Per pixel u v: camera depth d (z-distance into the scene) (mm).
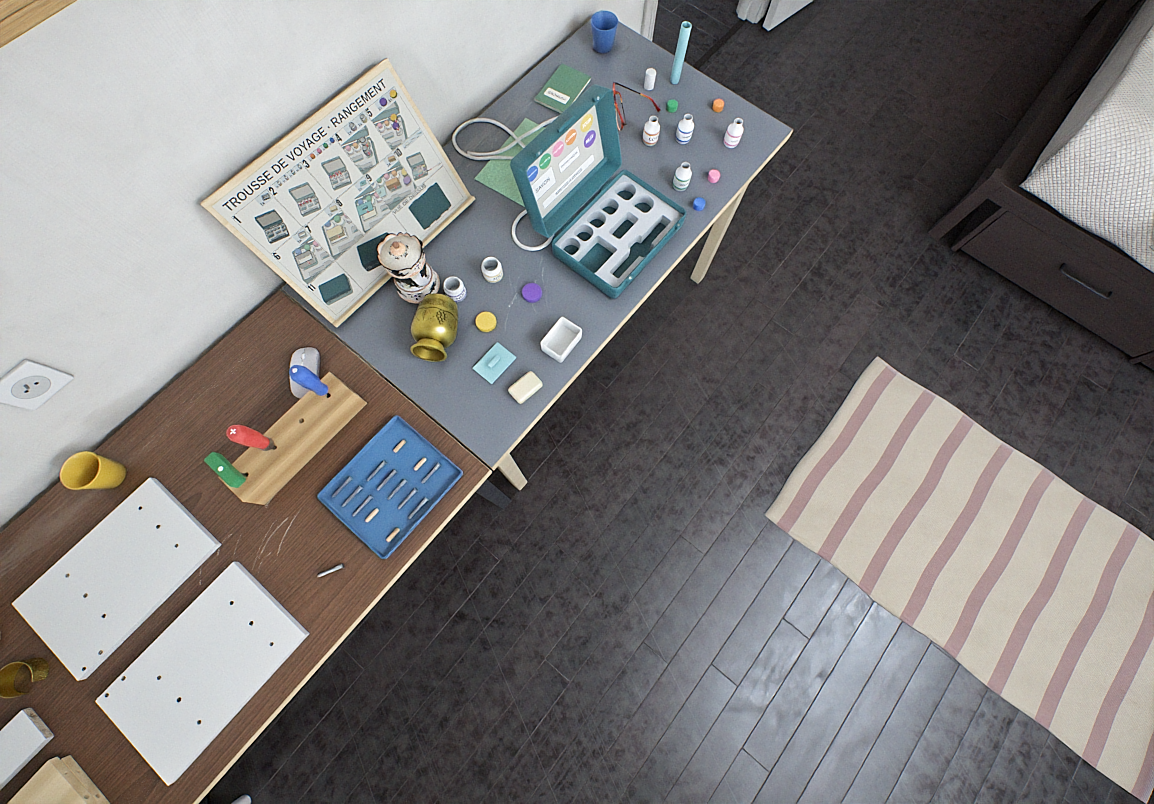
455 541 1722
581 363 1110
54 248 777
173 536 970
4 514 988
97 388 976
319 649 934
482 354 1111
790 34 2441
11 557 967
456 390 1085
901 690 1621
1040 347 1987
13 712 893
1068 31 2491
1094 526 1784
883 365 1944
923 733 1587
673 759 1551
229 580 950
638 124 1306
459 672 1607
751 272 2054
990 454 1851
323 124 950
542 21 1302
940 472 1827
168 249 915
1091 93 1740
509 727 1565
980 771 1561
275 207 951
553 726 1569
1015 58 2430
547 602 1674
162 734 875
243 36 798
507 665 1616
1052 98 1916
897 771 1556
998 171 1805
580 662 1623
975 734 1590
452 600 1668
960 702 1615
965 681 1633
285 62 872
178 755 867
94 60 679
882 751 1570
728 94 1342
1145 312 1809
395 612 1653
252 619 931
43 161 703
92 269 837
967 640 1665
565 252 1133
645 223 1179
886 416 1884
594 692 1599
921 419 1884
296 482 1021
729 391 1903
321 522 1000
